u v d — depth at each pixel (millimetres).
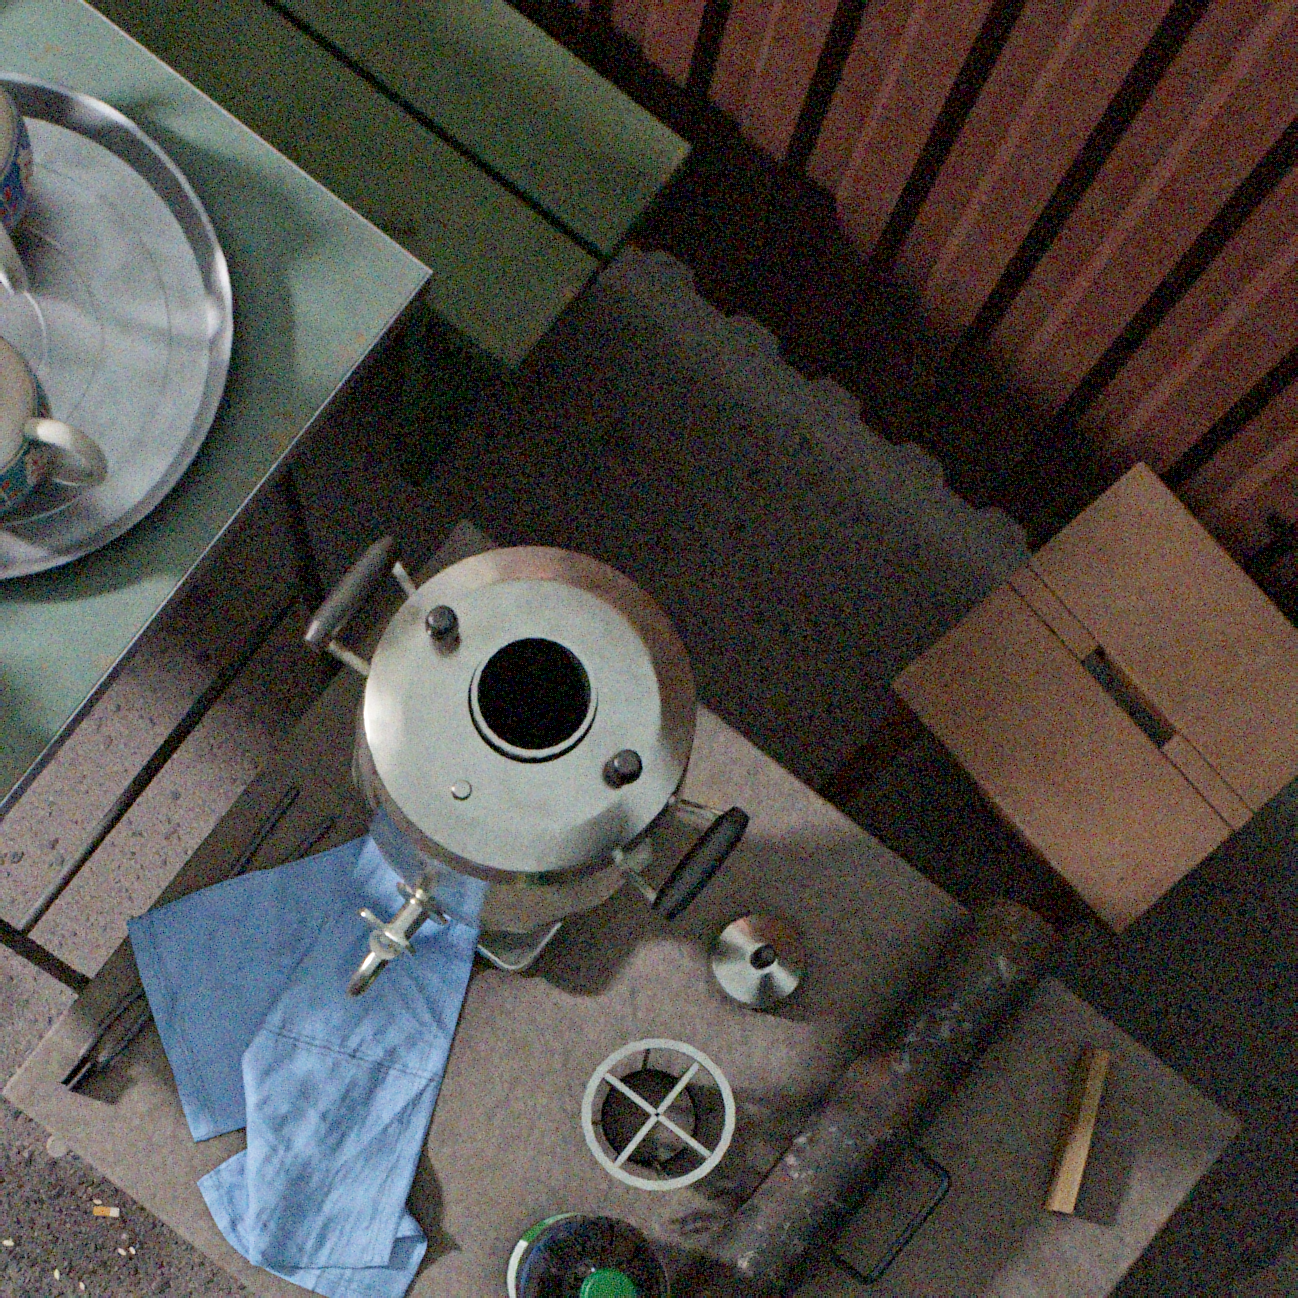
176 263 1121
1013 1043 1273
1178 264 1326
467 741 902
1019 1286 1270
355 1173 1258
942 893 1276
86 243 1122
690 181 1672
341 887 1246
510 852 912
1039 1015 1274
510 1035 1273
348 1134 1261
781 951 1247
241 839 1276
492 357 1450
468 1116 1272
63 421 1119
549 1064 1273
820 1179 1195
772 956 1222
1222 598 1411
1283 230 1251
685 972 1274
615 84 1621
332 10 1451
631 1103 1272
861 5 1336
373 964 1096
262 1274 1270
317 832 1272
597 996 1274
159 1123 1272
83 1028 1274
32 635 1119
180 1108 1272
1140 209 1307
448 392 1727
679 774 917
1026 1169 1271
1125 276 1371
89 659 1119
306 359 1123
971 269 1485
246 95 1450
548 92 1450
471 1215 1271
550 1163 1271
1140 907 1406
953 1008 1198
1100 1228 1270
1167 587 1411
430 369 1630
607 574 917
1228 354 1368
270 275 1124
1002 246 1435
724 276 1740
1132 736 1409
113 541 1121
